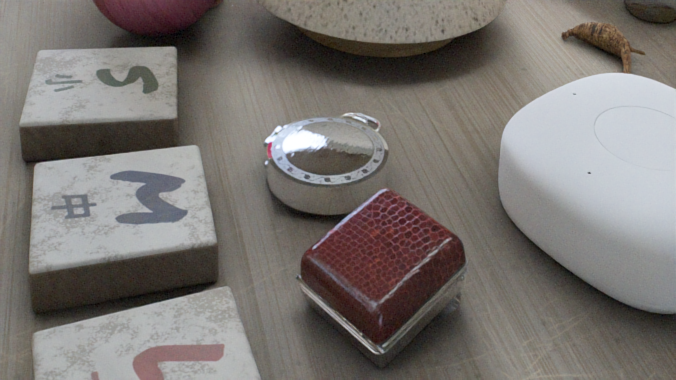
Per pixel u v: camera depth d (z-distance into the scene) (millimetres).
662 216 335
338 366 300
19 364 281
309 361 300
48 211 318
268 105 428
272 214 361
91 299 305
